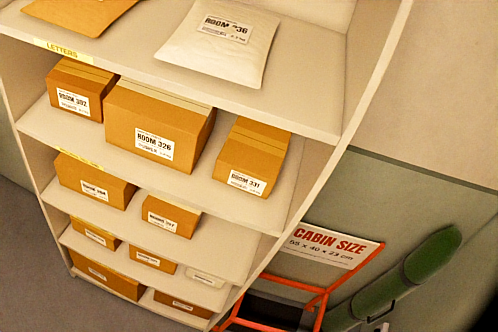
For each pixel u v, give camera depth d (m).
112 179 1.161
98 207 1.226
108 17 0.773
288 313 1.623
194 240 1.137
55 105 1.057
